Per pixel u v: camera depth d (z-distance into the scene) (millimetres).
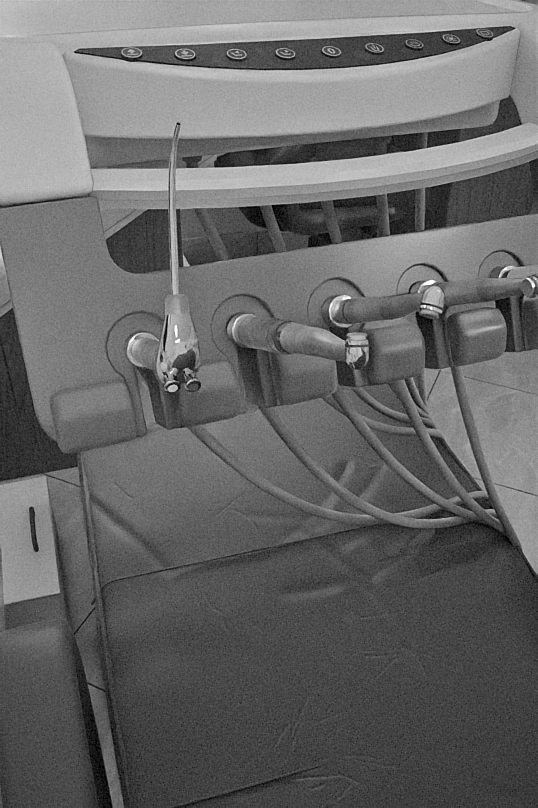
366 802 644
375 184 488
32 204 432
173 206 346
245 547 833
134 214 647
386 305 421
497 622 790
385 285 510
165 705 705
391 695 724
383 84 501
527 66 572
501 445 1792
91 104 478
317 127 500
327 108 495
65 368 445
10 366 1504
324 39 512
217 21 536
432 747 685
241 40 499
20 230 430
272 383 493
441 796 648
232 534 845
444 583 819
